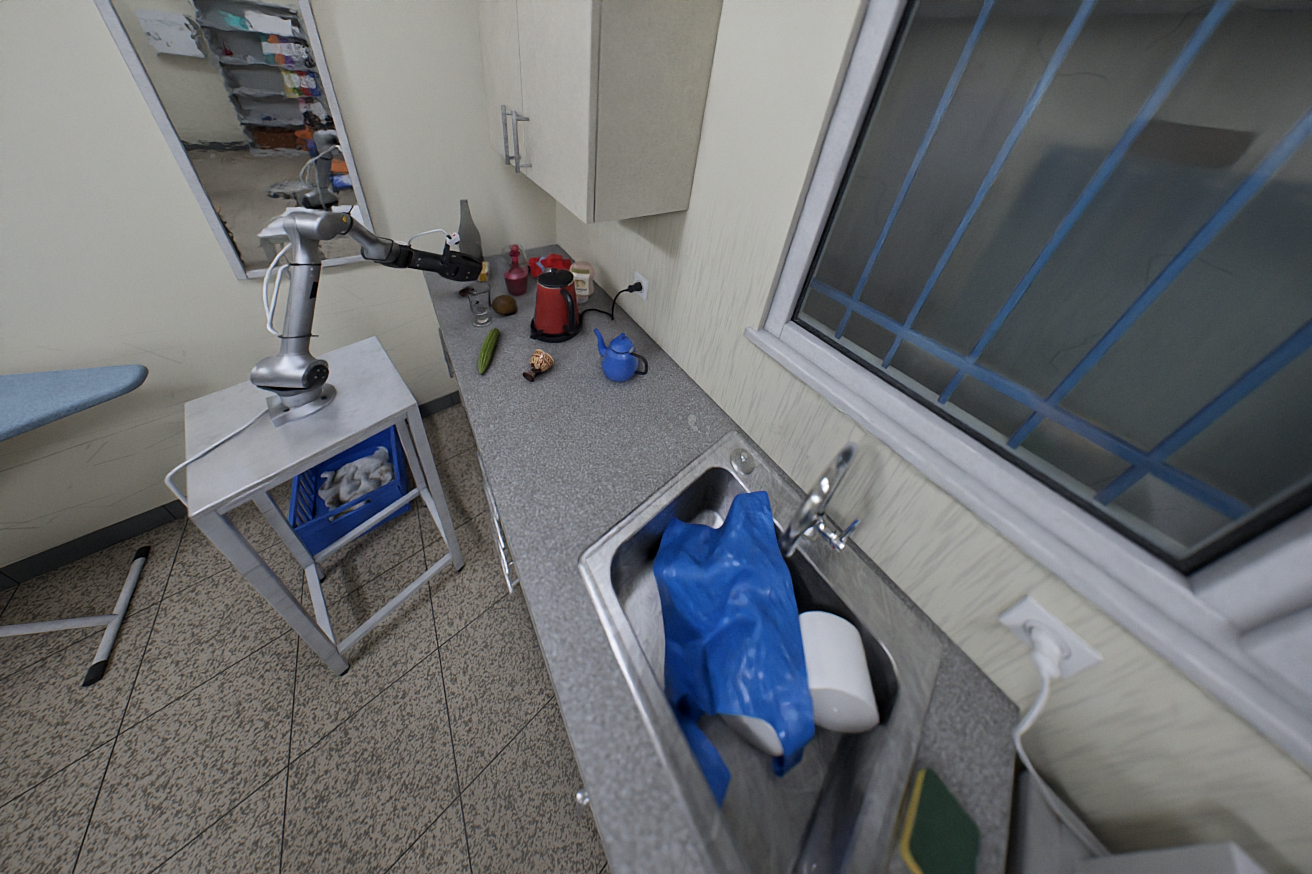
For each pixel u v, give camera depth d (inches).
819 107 25.07
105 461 43.15
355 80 43.26
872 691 22.53
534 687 41.53
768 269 31.41
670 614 27.24
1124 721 18.80
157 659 39.36
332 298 51.24
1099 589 18.20
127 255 37.64
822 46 24.10
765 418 35.34
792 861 20.12
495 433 33.71
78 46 31.08
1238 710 15.40
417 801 34.23
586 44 24.43
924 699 22.13
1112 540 18.68
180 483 48.85
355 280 52.16
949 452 23.75
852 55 23.65
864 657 23.96
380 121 46.40
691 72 30.58
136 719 35.90
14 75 29.82
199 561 46.81
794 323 32.75
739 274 34.27
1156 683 17.60
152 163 36.20
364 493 54.44
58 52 30.62
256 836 31.65
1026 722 18.36
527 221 66.10
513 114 34.74
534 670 42.69
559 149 31.53
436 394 69.09
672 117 31.33
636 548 29.24
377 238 38.31
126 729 35.33
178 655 39.81
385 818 33.25
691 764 18.77
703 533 31.13
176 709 36.75
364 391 34.50
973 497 21.83
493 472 30.53
